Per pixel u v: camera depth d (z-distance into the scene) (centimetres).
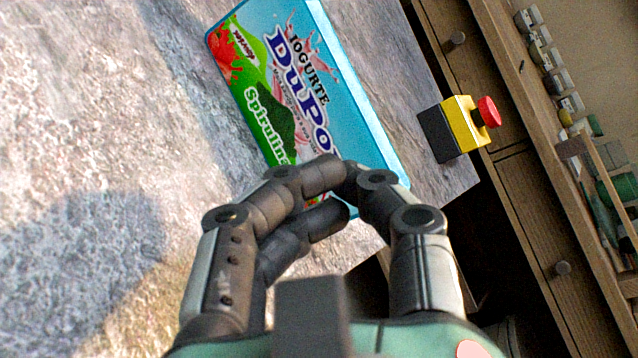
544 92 138.3
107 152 21.5
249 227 16.2
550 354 178.8
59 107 20.5
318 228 20.0
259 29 28.0
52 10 22.1
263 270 17.7
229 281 13.4
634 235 102.3
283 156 29.7
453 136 55.0
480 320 175.5
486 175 181.8
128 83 24.0
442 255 15.0
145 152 23.2
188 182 24.7
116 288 19.5
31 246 17.5
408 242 15.5
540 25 164.7
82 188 19.9
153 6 27.7
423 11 120.5
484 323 177.5
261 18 27.7
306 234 19.7
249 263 14.7
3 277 16.4
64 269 18.1
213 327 11.8
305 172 18.8
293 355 7.7
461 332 10.7
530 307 180.2
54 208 18.7
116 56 24.1
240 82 29.7
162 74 26.1
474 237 161.4
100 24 24.0
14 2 20.7
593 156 104.3
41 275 17.4
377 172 20.0
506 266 182.7
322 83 27.0
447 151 55.6
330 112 27.2
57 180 19.2
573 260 110.1
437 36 119.3
